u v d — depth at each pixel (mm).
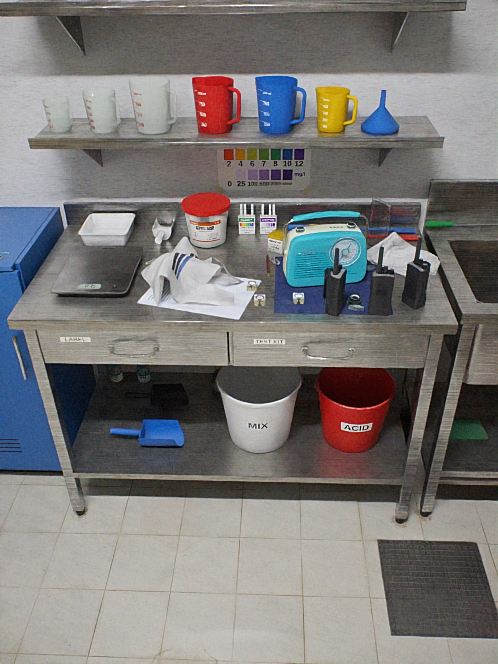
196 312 1666
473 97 1852
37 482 2303
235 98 1884
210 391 2368
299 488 2259
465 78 1822
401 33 1761
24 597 1923
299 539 2080
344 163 1986
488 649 1767
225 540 2082
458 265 1852
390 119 1750
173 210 2080
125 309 1685
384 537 2080
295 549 2048
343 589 1927
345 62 1811
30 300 1731
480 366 1812
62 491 2266
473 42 1766
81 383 2368
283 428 2059
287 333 1661
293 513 2168
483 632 1804
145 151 1992
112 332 1684
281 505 2197
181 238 2031
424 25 1746
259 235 2039
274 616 1859
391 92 1854
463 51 1781
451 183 1984
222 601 1901
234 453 2101
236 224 2099
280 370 2153
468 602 1883
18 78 1878
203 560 2020
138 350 1716
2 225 1997
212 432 2186
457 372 1770
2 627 1845
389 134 1746
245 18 1756
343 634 1810
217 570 1989
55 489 2274
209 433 2182
